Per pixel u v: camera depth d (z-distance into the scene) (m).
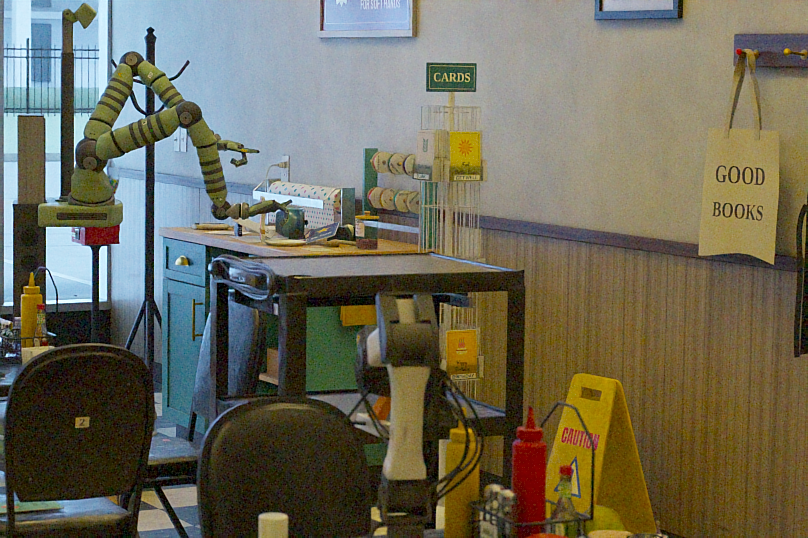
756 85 6.176
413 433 3.443
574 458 6.596
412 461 3.452
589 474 6.525
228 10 9.486
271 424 4.166
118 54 10.658
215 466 4.106
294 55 8.922
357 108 8.446
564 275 7.180
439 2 7.854
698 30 6.490
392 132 8.201
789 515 6.182
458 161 7.046
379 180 8.306
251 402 4.169
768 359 6.244
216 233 8.378
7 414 4.894
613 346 6.940
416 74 8.023
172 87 8.191
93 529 5.125
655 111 6.699
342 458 4.227
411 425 3.440
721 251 6.304
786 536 6.197
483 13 7.585
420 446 3.453
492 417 5.427
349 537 4.213
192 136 7.579
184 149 9.957
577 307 7.117
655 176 6.711
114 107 8.142
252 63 9.285
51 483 4.992
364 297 5.595
